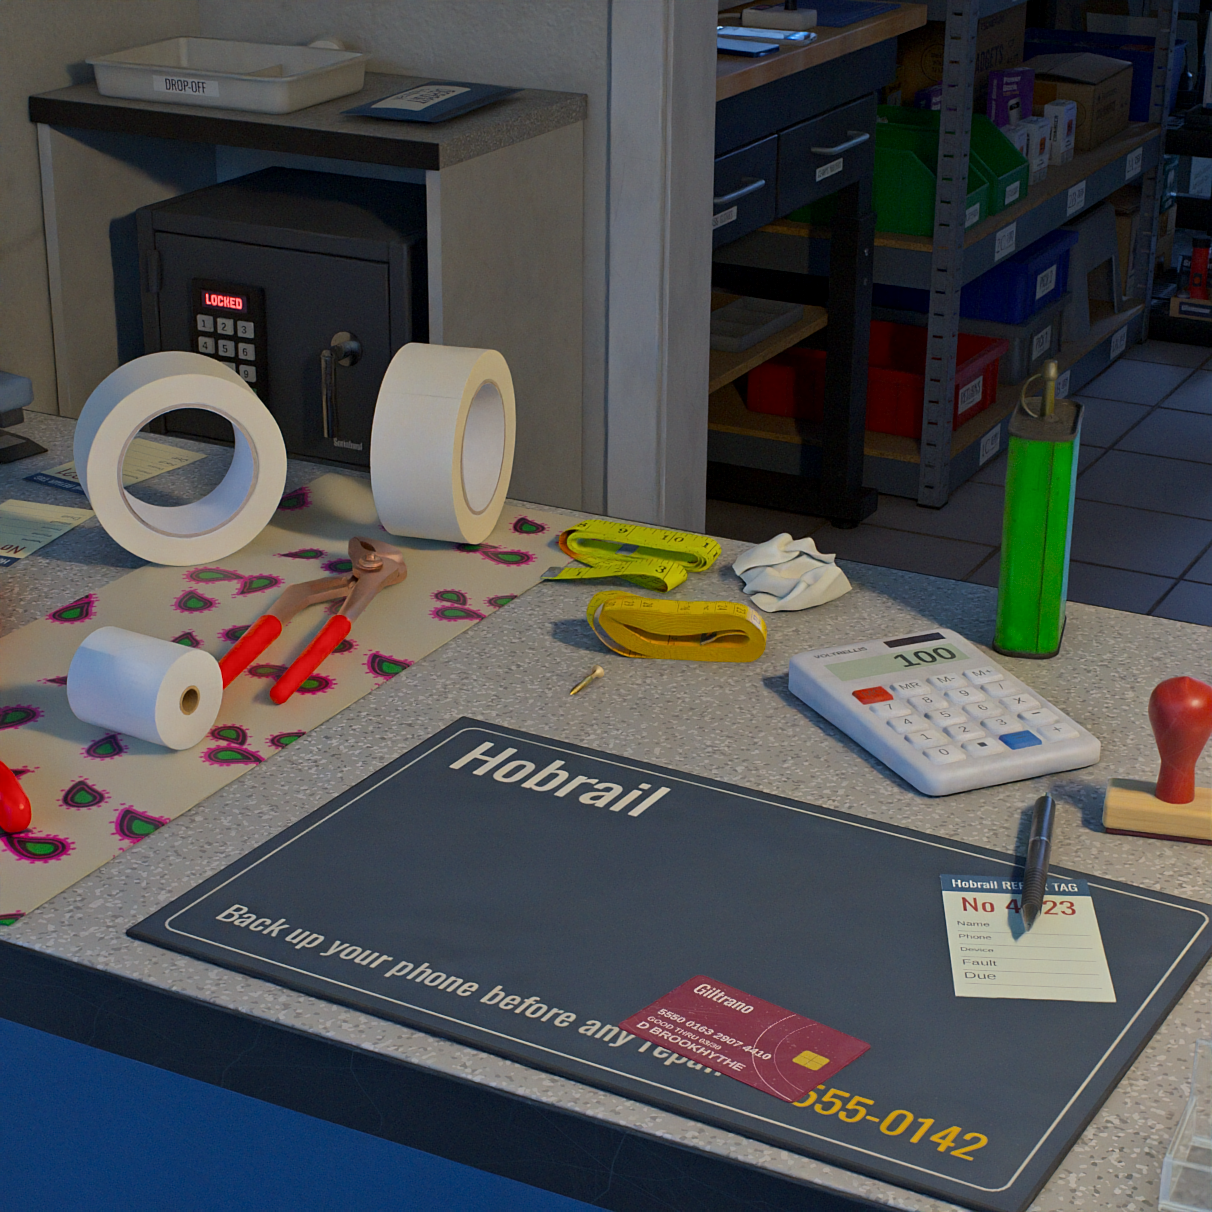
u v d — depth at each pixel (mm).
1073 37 5431
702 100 3044
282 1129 1073
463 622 1388
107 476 1430
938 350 4244
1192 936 1062
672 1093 947
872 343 4710
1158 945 1055
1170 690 1130
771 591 1424
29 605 1411
